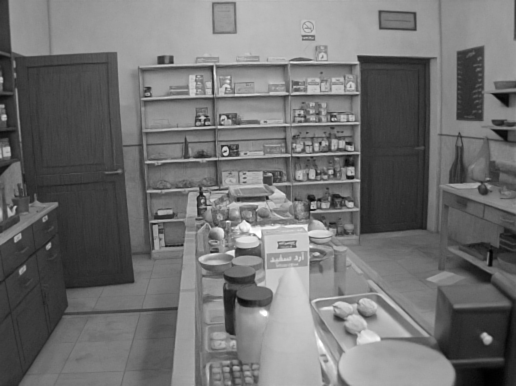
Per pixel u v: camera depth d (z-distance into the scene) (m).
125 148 4.681
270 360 0.677
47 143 3.652
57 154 3.688
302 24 4.680
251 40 4.647
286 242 1.185
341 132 4.788
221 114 4.626
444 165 5.060
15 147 3.057
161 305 3.531
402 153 5.292
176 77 4.620
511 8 3.644
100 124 3.737
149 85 4.599
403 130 5.252
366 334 0.939
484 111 4.207
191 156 4.784
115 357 2.731
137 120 4.647
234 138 4.808
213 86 4.684
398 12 4.767
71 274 3.889
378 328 1.029
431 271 4.039
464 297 0.678
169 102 4.656
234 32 4.595
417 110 5.237
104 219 3.879
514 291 0.645
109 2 4.394
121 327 3.149
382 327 1.032
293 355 0.662
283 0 4.612
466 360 0.665
